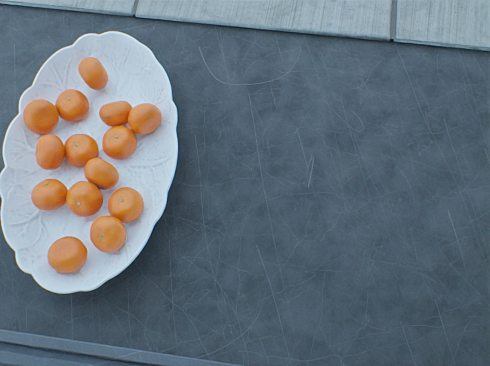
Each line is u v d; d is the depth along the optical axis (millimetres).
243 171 839
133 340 747
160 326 753
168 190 830
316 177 833
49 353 529
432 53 914
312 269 780
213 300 766
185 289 772
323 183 829
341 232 800
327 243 794
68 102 823
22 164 806
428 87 890
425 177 830
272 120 872
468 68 902
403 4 940
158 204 767
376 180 830
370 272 777
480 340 739
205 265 785
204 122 873
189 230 805
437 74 899
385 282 771
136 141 815
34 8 965
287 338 744
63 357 527
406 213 809
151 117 795
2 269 788
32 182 806
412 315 753
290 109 879
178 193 827
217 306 762
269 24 928
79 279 740
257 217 811
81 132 843
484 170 833
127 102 821
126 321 757
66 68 864
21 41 939
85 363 525
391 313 754
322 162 843
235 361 734
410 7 938
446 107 875
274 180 833
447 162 839
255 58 917
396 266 779
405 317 752
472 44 907
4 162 852
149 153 826
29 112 795
